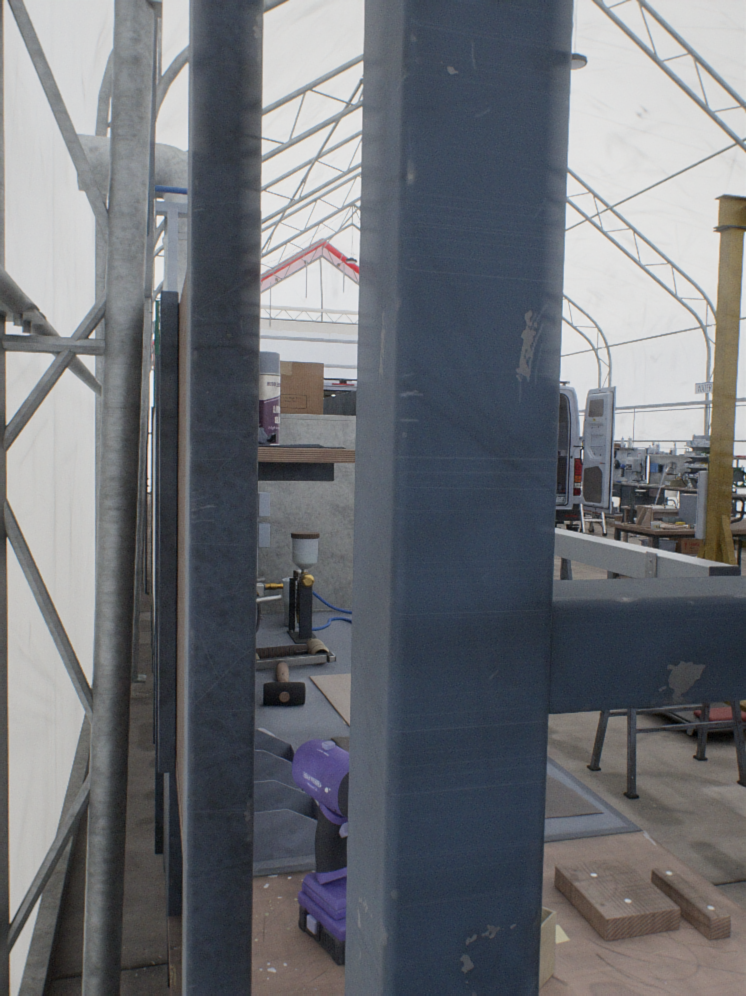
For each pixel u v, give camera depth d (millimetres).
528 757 239
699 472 5039
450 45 219
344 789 986
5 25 1911
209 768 426
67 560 3437
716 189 12232
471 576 231
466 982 239
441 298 223
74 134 1500
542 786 242
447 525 228
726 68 10166
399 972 233
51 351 1515
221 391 415
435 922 235
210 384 413
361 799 257
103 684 1556
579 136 13022
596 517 18703
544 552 236
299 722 1853
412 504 225
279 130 10136
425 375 223
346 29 8063
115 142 1506
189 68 431
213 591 420
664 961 1011
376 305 243
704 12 9642
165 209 2765
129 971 2366
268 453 1153
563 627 245
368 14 253
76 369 2497
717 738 4410
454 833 235
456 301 224
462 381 226
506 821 239
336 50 8493
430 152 220
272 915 1091
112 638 1551
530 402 232
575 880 1139
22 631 2219
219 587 421
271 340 23835
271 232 15895
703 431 15503
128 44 1492
